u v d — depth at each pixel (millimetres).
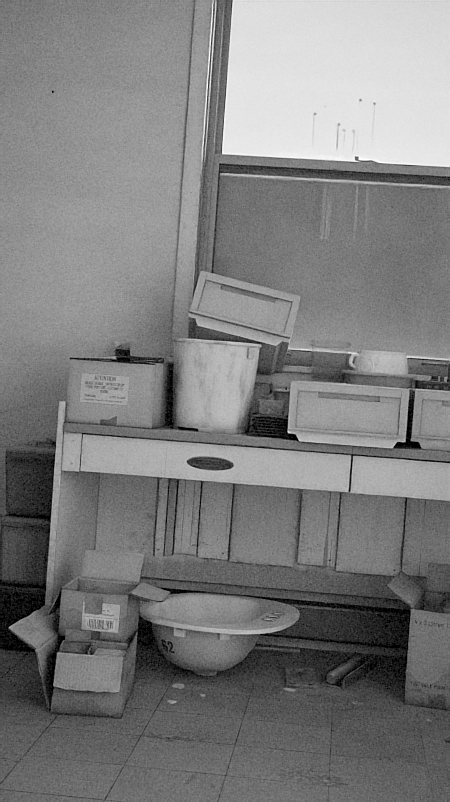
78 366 3601
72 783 2709
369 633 4070
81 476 3895
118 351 4083
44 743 2967
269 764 2930
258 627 3512
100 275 4184
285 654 4043
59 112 4181
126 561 3567
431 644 3520
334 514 4113
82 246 4186
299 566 4150
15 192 4202
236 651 3593
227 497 4144
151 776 2789
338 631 4079
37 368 4211
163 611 3788
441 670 3514
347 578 4137
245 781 2801
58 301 4199
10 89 4194
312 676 3751
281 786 2785
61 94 4179
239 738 3114
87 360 3597
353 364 3903
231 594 4170
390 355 3854
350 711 3430
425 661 3525
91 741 3006
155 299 4169
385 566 4103
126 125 4162
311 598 4094
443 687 3513
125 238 4173
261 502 4134
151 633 4201
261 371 4054
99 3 4159
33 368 4213
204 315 3776
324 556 4120
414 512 4090
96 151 4173
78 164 4180
